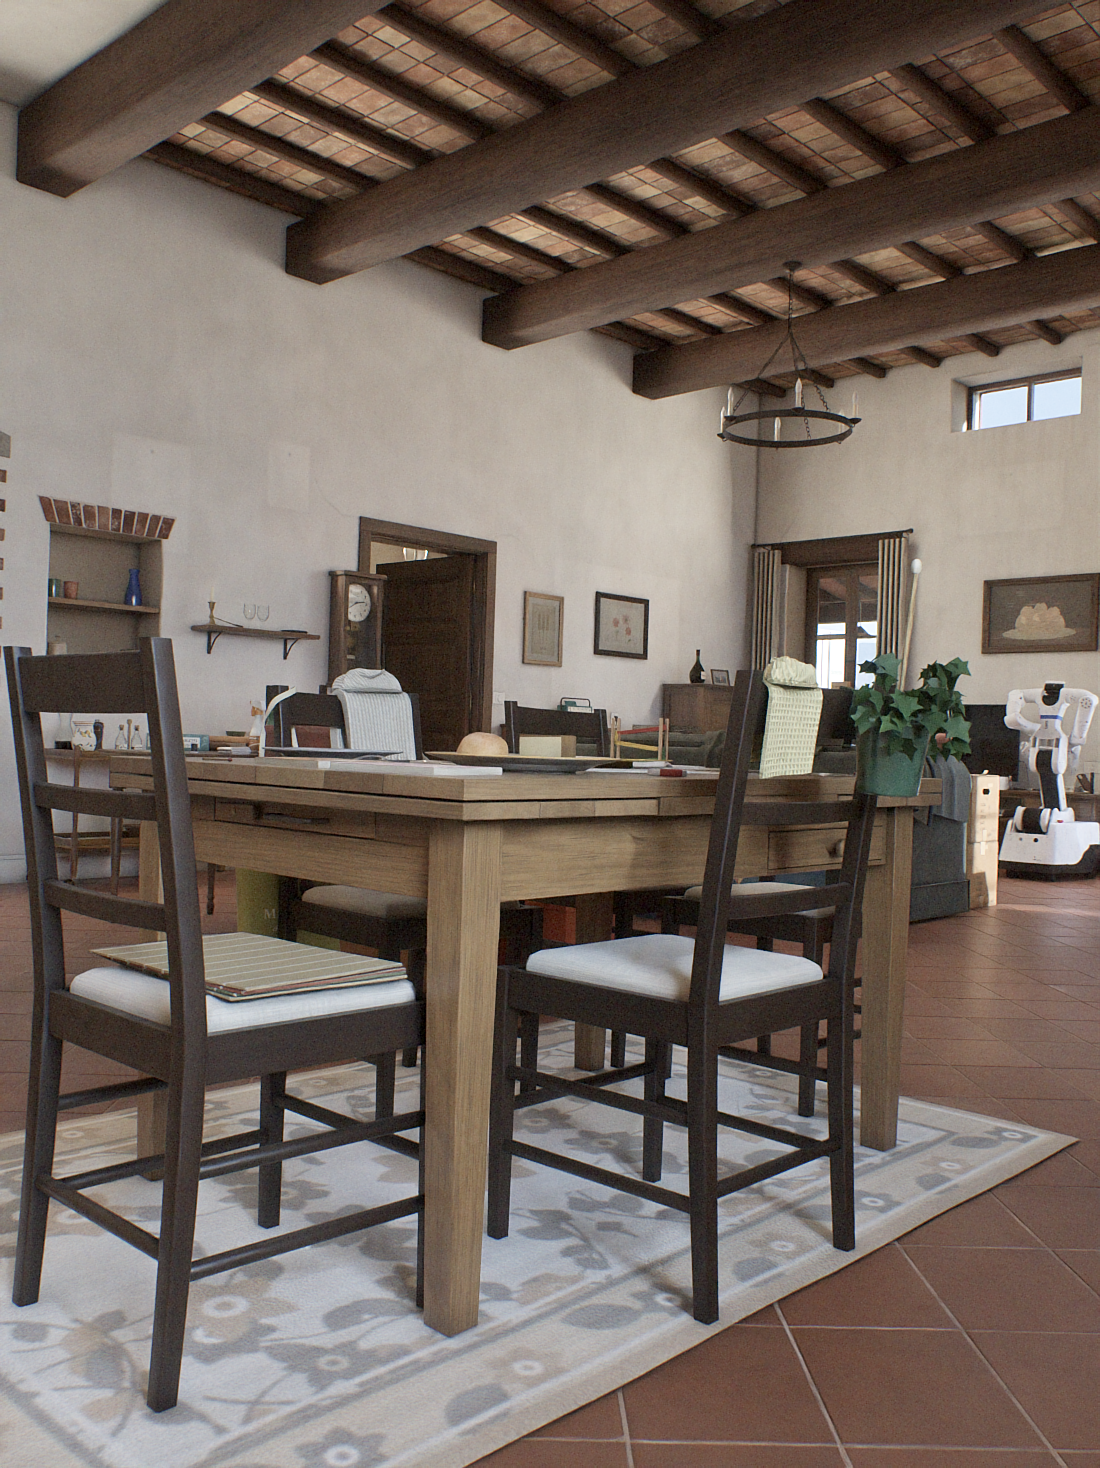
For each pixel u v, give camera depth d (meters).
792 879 5.508
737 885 3.081
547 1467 1.414
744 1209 2.199
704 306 8.968
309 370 7.710
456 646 8.927
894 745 1.799
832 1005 2.024
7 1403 1.498
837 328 8.641
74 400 6.645
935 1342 1.743
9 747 6.439
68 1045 3.213
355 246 7.108
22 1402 1.501
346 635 7.779
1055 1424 1.541
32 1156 1.751
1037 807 8.885
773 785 2.134
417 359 8.324
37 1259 1.758
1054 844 8.177
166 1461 1.388
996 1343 1.746
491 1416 1.500
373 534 8.124
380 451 8.119
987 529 9.677
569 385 9.383
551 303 8.278
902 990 2.566
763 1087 2.991
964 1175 2.411
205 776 2.054
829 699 1.870
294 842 1.981
